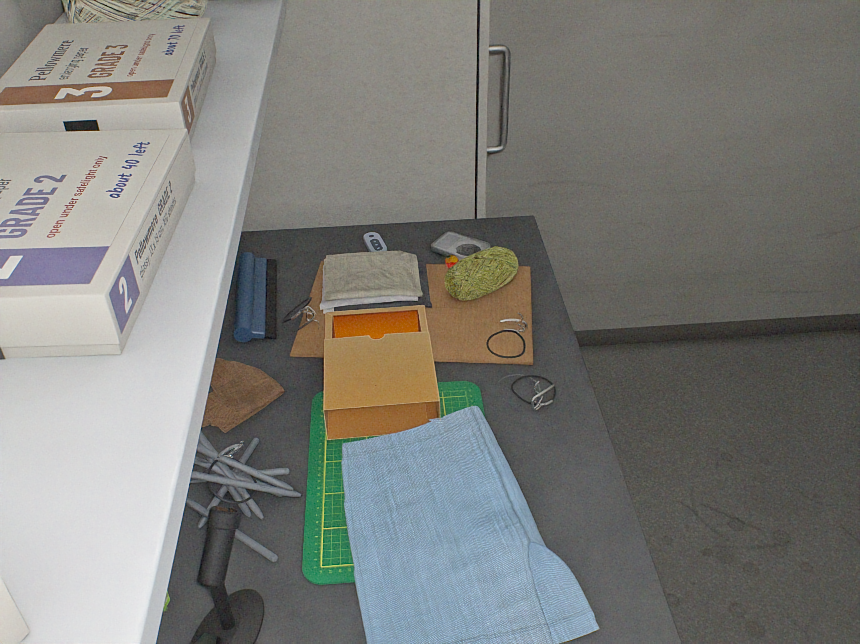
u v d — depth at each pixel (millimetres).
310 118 1370
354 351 1087
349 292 1233
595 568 877
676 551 1907
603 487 965
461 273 1221
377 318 1163
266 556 891
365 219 1491
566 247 2286
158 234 505
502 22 1907
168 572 352
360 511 936
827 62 2023
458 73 1343
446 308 1242
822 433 2195
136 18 829
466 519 921
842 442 2168
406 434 1027
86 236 463
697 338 2515
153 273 499
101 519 355
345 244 1399
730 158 2159
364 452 1006
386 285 1262
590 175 2159
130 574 333
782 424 2224
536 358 1152
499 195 2174
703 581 1843
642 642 809
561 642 808
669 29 1946
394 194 1465
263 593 861
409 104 1368
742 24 1952
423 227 1438
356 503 944
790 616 1771
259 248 1395
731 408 2277
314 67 1320
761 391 2329
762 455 2137
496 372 1130
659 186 2193
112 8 814
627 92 2030
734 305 2451
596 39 1947
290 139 1390
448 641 807
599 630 820
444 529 911
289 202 1460
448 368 1139
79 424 402
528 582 855
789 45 1991
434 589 853
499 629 817
